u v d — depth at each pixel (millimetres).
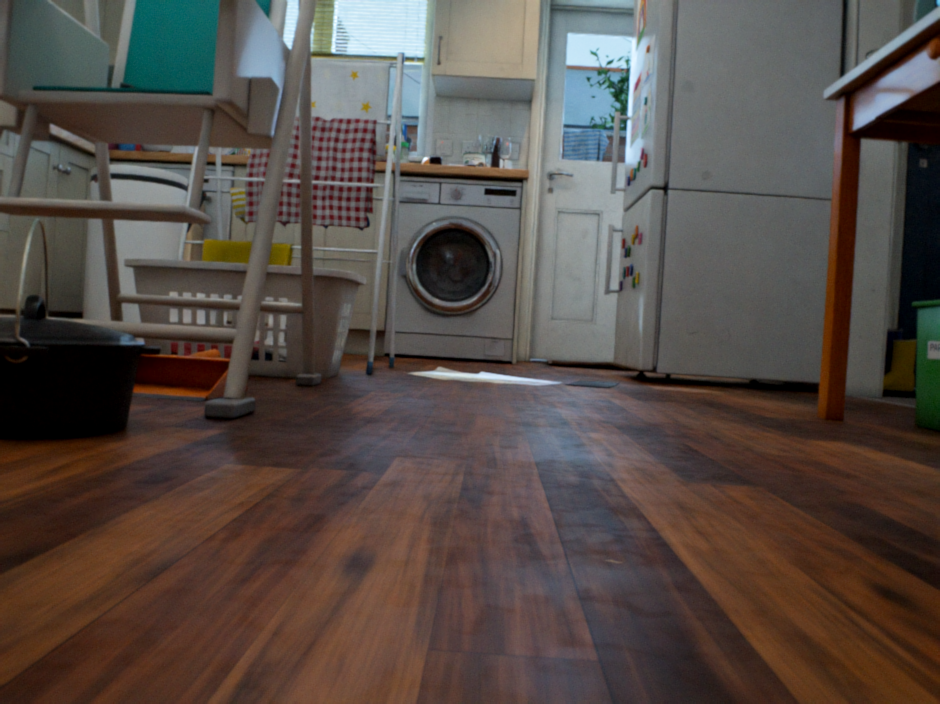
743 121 2701
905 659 355
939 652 365
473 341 3678
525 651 347
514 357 3654
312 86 2477
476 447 960
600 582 453
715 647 362
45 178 3247
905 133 1634
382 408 1349
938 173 3161
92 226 2442
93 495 583
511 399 1697
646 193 2854
